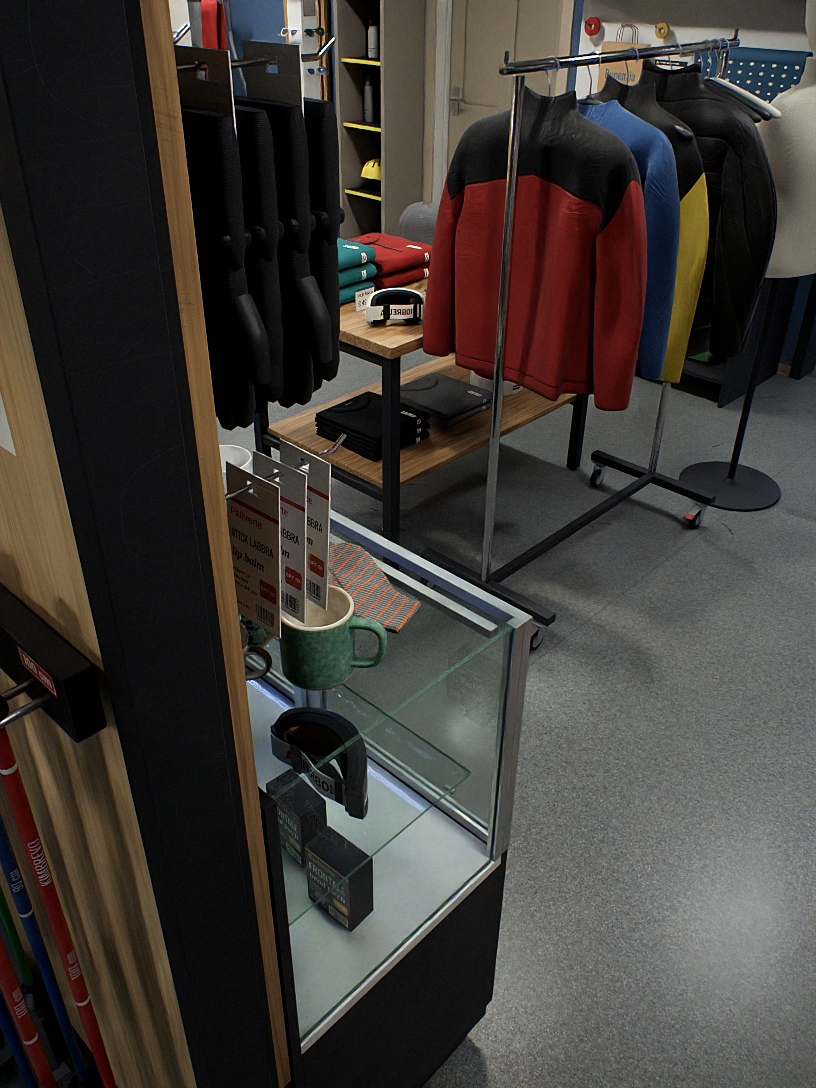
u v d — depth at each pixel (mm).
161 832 819
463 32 5121
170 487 677
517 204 2262
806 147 2759
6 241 592
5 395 697
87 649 794
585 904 1981
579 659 2670
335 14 5131
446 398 3299
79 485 634
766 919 1954
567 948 1893
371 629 1043
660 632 2780
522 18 4855
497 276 2387
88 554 673
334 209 780
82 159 537
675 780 2281
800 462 3722
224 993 997
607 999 1802
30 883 1408
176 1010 1076
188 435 684
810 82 2752
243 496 919
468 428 3226
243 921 970
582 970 1853
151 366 625
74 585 754
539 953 1883
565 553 3142
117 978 1236
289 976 1108
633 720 2459
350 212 5749
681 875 2046
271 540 911
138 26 541
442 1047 1600
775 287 3113
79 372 588
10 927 1127
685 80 2421
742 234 2439
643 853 2095
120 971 1205
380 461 3011
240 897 949
